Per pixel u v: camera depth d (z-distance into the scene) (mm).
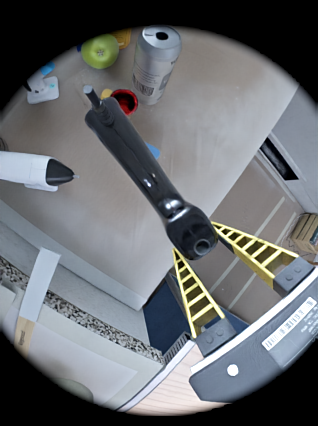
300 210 1486
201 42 349
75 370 253
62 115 310
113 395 276
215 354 94
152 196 149
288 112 875
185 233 136
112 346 262
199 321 115
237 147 402
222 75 371
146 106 344
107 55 265
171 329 1066
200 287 126
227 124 389
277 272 1508
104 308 324
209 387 76
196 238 139
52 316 235
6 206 306
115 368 269
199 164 385
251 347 80
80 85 310
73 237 344
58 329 239
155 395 506
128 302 387
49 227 331
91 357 257
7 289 208
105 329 273
